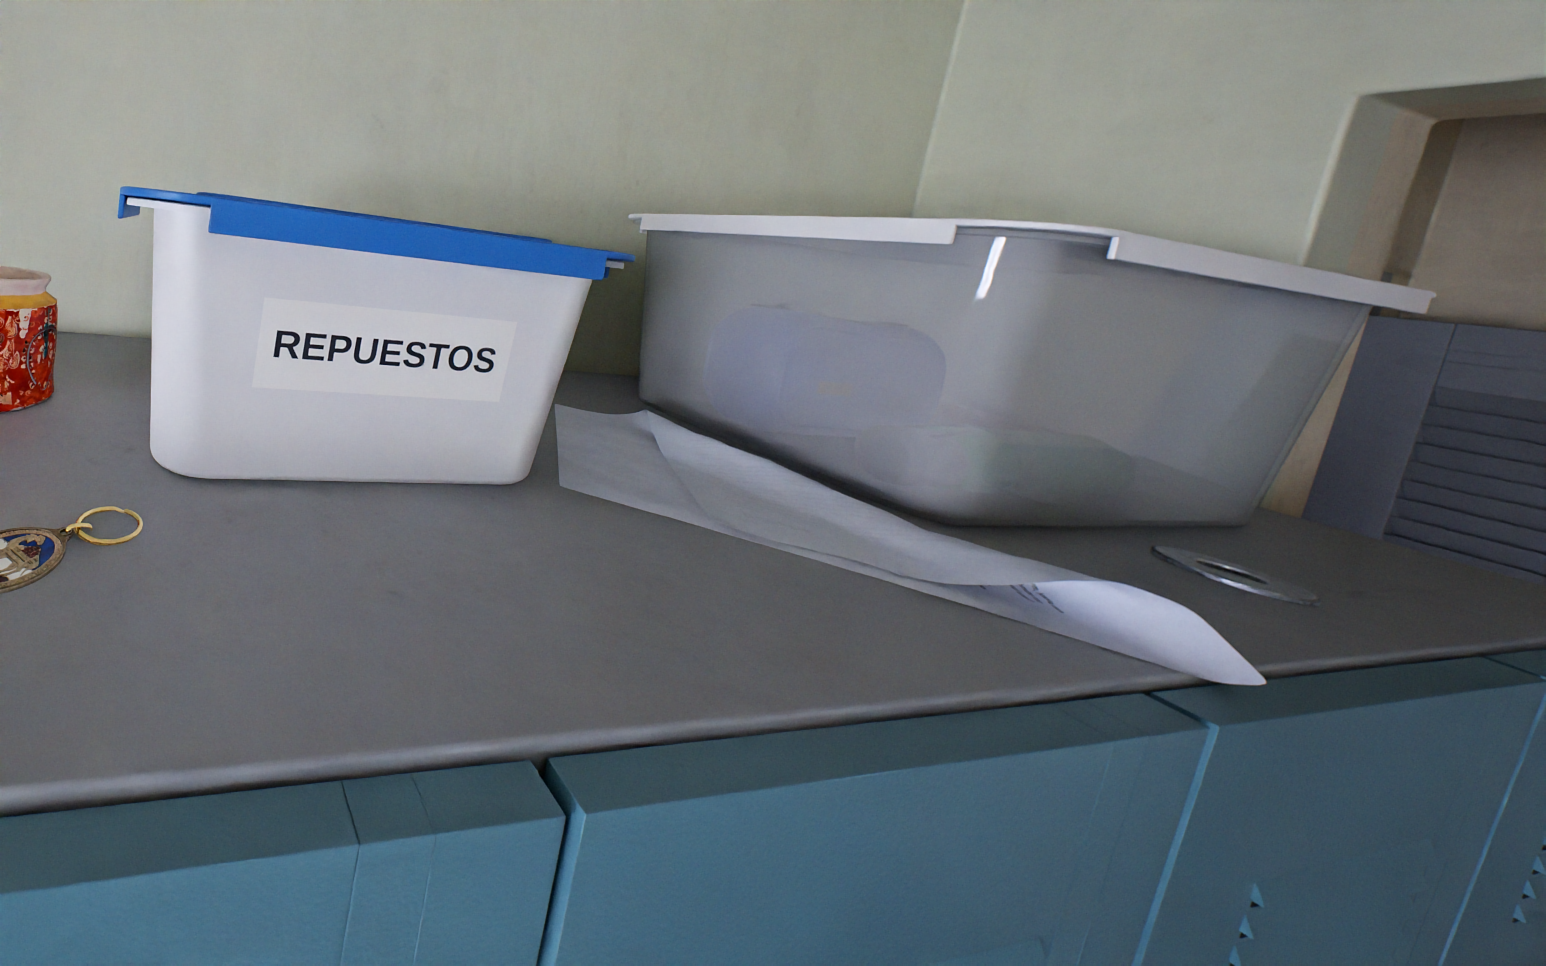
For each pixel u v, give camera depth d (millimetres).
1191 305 590
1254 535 432
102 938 123
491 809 148
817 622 244
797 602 258
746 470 404
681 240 737
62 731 150
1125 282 539
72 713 156
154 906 125
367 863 136
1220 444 565
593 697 186
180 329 281
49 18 543
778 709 191
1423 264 1128
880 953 188
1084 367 653
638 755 170
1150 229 619
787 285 786
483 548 269
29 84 547
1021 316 706
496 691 183
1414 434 1004
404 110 632
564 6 658
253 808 141
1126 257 313
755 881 169
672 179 722
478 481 334
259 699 168
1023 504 433
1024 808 195
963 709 210
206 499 280
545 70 663
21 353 356
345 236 265
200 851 130
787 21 729
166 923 126
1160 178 617
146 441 339
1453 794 275
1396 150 542
